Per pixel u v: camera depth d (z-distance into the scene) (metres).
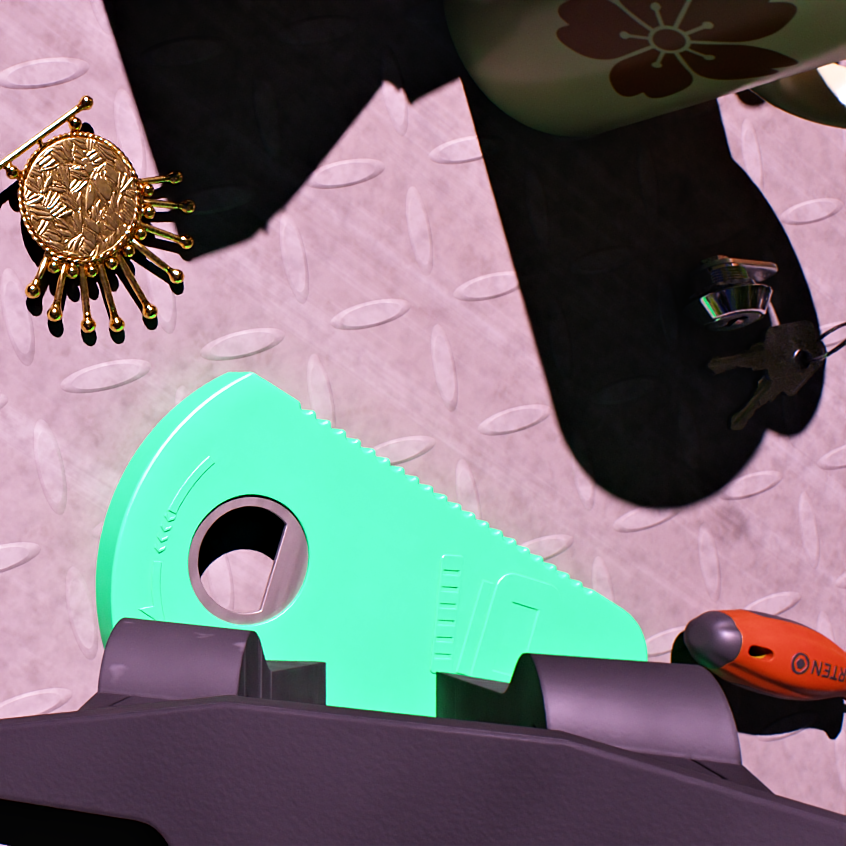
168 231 0.283
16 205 0.272
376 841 0.082
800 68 0.242
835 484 0.342
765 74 0.247
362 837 0.082
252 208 0.289
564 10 0.261
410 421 0.303
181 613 0.270
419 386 0.303
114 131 0.278
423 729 0.081
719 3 0.227
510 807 0.078
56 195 0.268
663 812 0.075
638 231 0.320
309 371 0.294
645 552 0.325
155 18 0.280
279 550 0.277
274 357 0.292
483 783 0.079
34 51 0.272
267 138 0.289
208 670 0.127
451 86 0.303
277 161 0.290
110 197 0.272
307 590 0.278
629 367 0.321
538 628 0.296
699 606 0.330
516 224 0.309
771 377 0.330
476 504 0.309
